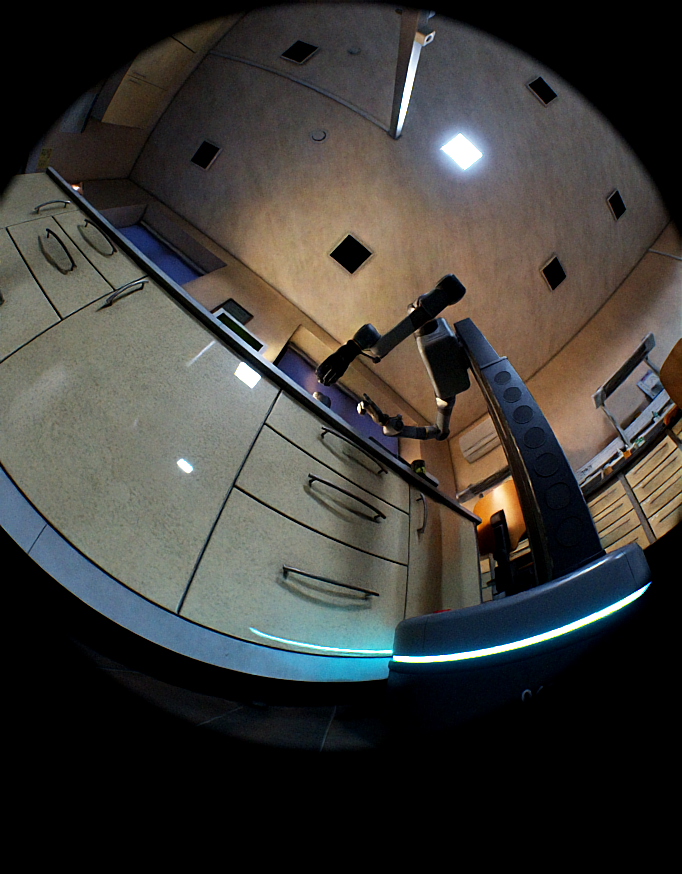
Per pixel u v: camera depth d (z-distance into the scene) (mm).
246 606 305
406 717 101
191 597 259
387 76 1151
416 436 1396
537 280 1980
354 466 745
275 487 532
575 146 979
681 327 698
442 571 663
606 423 1323
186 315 648
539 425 491
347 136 1630
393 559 589
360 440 815
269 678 221
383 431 1376
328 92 1332
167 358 529
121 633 215
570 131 898
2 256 201
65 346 326
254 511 460
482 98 1068
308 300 2575
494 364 764
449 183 1725
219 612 268
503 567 730
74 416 291
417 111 1351
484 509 1106
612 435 1209
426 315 839
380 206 1985
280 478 556
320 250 2294
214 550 351
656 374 925
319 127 1598
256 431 596
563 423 1808
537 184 1436
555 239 1682
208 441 491
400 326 896
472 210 1814
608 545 549
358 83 1248
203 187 2011
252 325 1948
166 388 487
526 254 1881
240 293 2097
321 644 311
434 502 900
